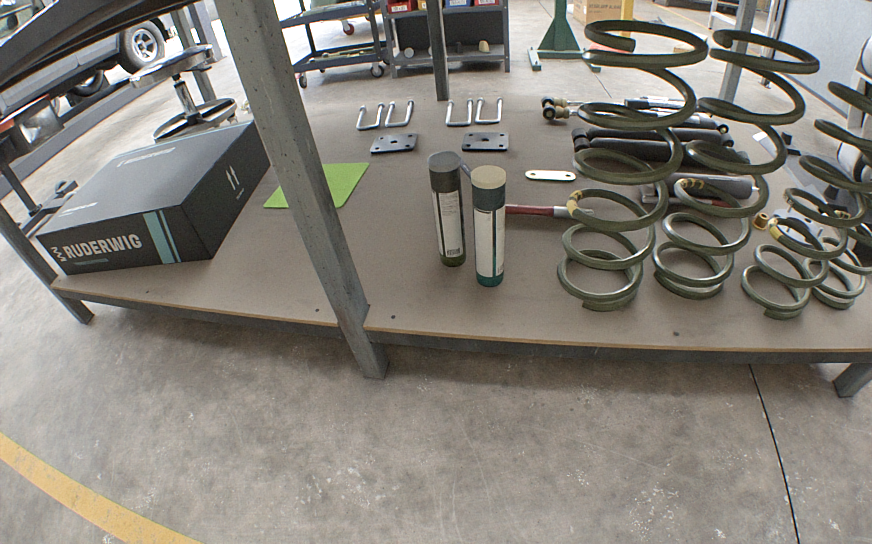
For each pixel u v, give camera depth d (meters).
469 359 0.872
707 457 0.621
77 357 1.000
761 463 0.582
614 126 0.437
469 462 0.703
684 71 2.232
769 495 0.535
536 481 0.658
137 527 0.629
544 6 4.551
